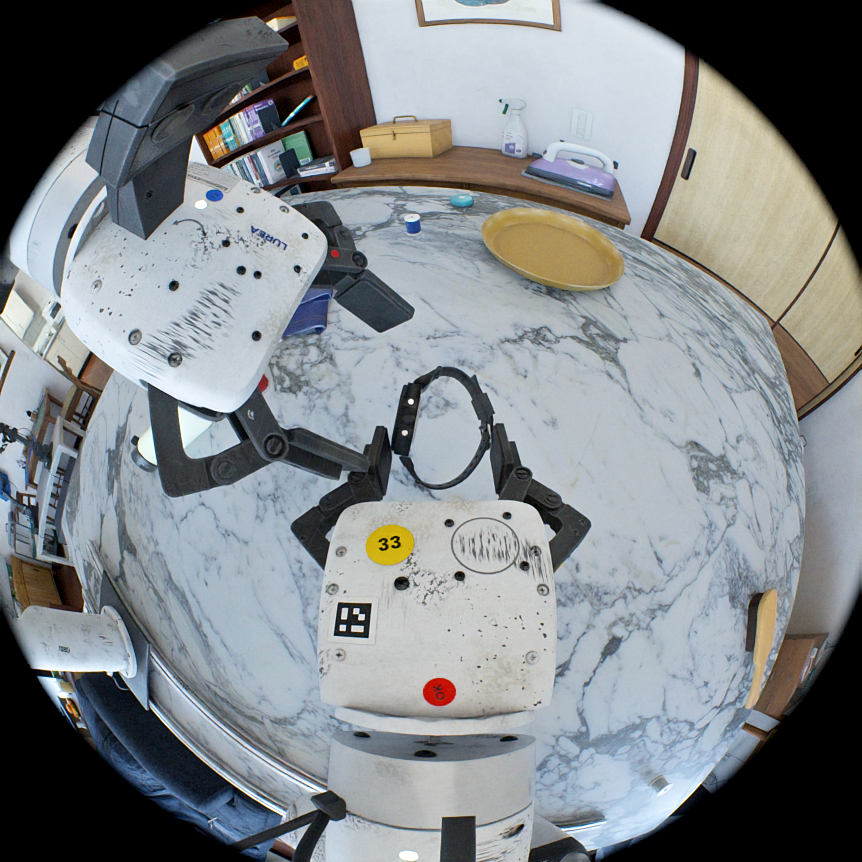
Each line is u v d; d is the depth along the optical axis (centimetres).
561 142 43.6
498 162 62.1
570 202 52.0
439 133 61.0
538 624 8.5
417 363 32.7
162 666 17.6
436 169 60.4
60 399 114.8
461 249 40.9
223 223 7.3
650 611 19.7
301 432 10.9
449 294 36.7
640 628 19.2
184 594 23.9
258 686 19.6
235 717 17.2
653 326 32.6
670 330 32.2
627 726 14.0
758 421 24.9
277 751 15.5
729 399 27.0
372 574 10.5
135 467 31.6
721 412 26.5
